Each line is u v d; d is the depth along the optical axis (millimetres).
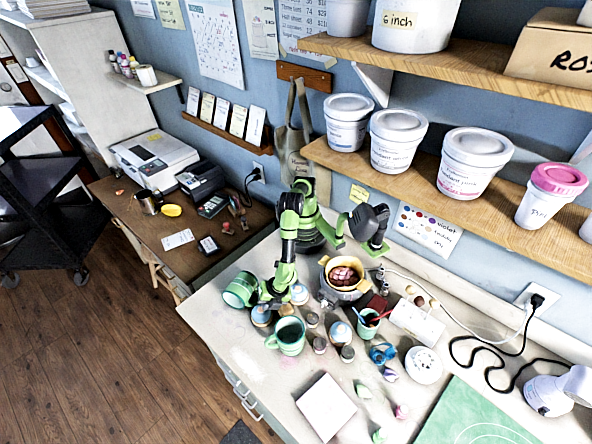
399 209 1009
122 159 1671
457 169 628
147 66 1399
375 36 584
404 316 934
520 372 849
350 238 1246
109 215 2442
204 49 1235
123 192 1709
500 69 485
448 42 577
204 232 1460
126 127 1856
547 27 405
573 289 768
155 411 1570
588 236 569
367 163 795
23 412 1581
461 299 1022
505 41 591
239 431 1494
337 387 821
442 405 790
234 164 1622
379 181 736
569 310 806
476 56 538
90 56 1562
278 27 936
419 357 843
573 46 399
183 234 1450
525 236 593
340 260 1053
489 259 885
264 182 1503
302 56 934
